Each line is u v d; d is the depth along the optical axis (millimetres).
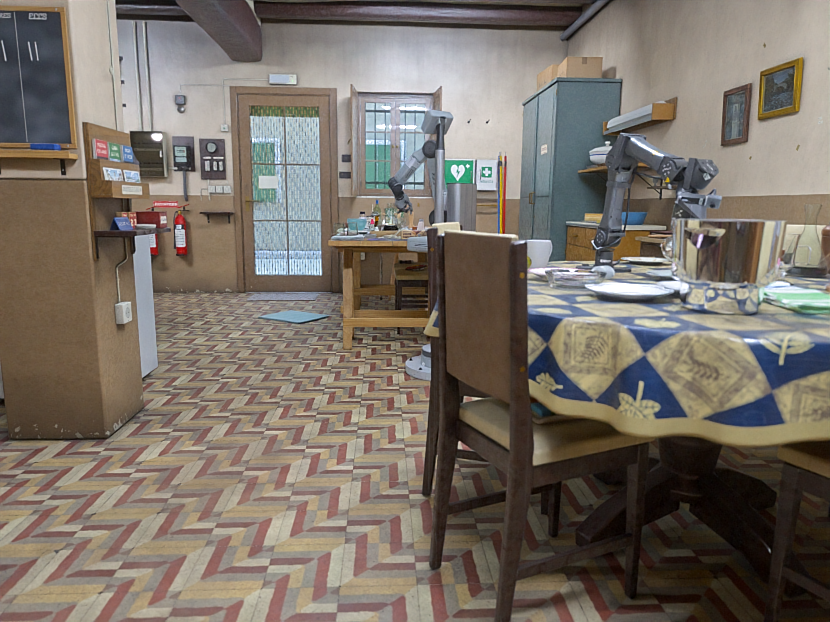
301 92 6305
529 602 1499
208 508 1943
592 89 4935
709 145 3614
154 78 6215
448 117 3197
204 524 1846
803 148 2806
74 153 2293
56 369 2434
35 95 2243
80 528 1817
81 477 2153
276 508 1948
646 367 1097
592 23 5634
